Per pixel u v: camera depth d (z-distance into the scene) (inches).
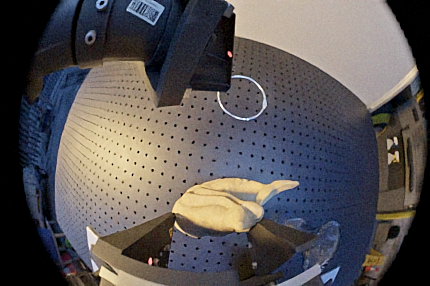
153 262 1.97
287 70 13.05
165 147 9.42
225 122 10.35
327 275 5.36
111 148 8.93
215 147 9.70
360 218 7.74
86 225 5.88
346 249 6.52
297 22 9.68
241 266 6.97
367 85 10.66
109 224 6.77
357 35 5.84
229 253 7.33
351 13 4.09
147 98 10.63
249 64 12.60
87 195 7.08
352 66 10.27
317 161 9.87
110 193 7.73
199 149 9.57
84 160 8.11
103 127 9.43
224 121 10.37
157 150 9.30
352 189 9.06
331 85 13.45
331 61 12.03
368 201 8.41
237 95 11.21
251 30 12.98
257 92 11.56
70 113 9.48
